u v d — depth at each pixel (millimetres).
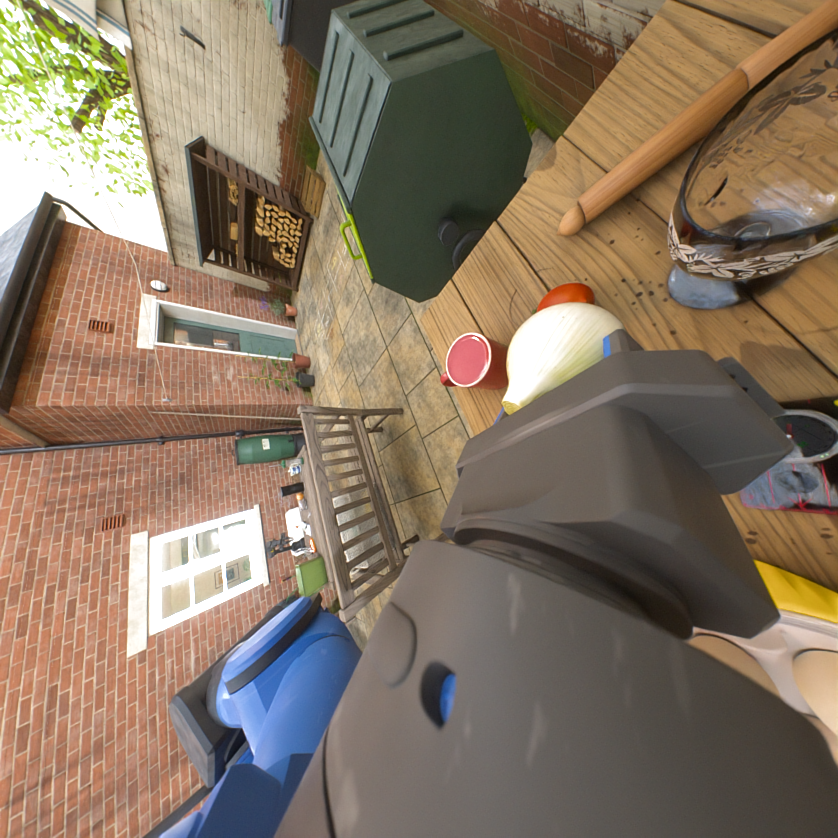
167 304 3287
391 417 2127
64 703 1966
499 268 351
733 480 60
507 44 792
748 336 186
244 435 3993
